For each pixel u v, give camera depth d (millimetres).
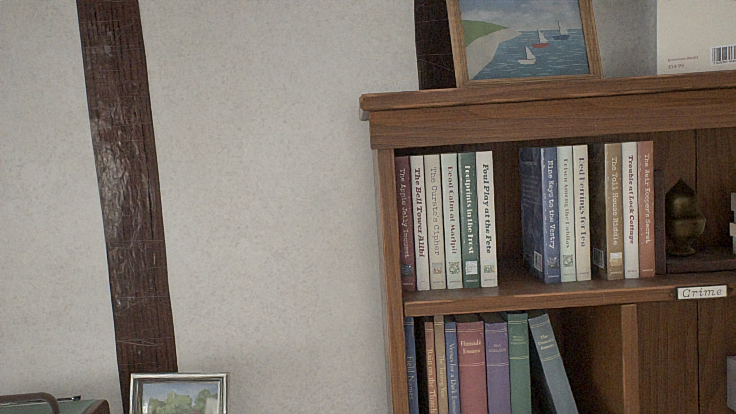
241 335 1035
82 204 1010
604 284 795
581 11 851
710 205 996
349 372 1044
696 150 988
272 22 984
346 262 1025
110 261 1015
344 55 991
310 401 1048
